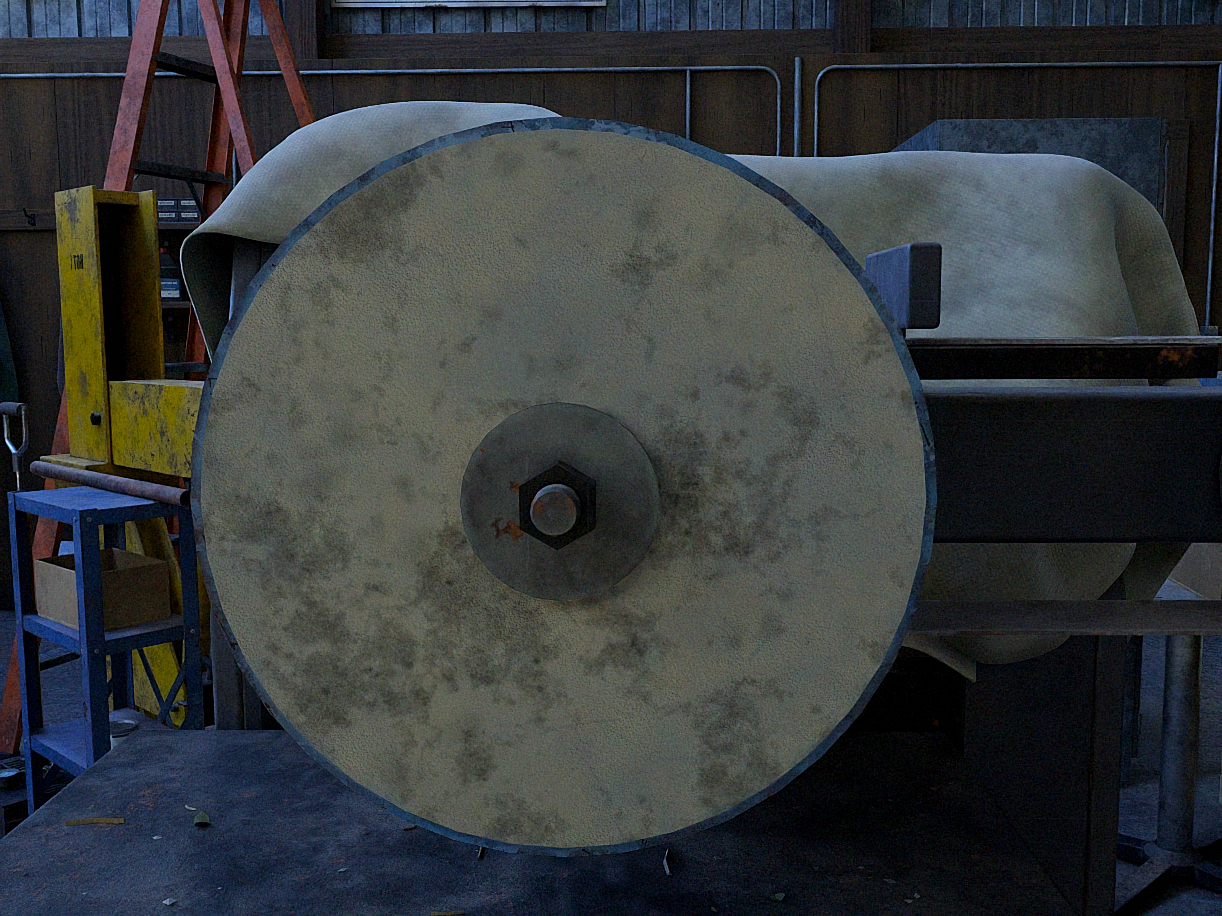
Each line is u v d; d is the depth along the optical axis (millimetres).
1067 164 699
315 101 5107
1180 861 2711
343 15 5247
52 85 5124
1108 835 672
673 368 386
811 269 381
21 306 5239
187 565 2381
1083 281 660
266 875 468
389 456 391
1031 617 434
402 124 726
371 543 395
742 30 5178
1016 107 5043
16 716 3533
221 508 394
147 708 3138
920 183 699
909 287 403
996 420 458
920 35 5164
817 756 401
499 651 398
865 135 5071
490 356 386
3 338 5153
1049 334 654
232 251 759
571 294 383
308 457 392
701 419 387
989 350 404
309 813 527
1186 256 5099
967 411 458
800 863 475
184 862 480
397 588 396
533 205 380
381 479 392
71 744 2443
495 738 401
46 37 5250
